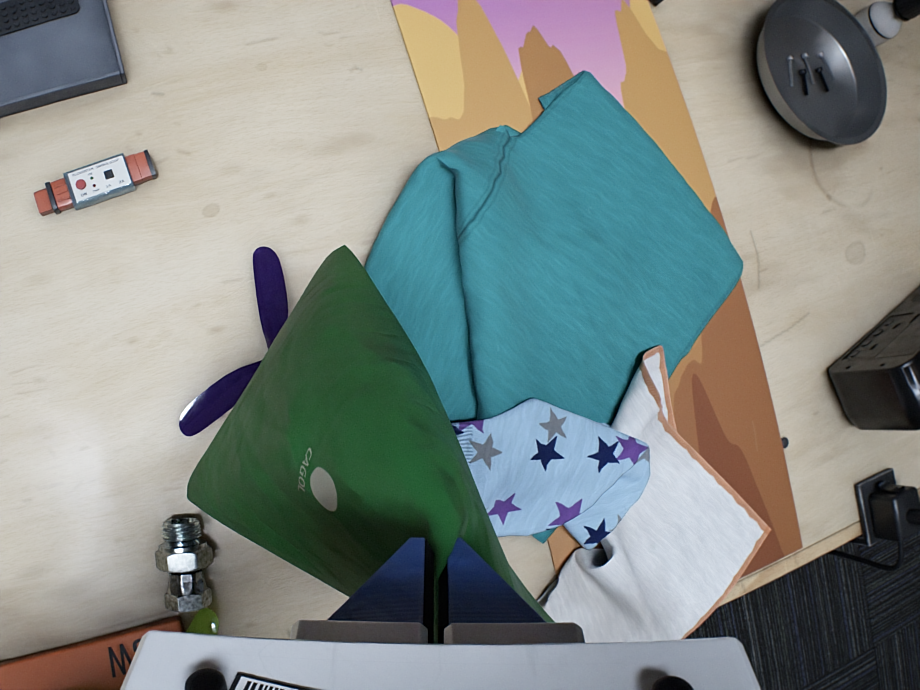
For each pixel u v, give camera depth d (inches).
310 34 16.42
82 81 15.01
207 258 15.71
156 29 15.92
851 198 18.42
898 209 18.70
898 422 15.80
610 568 15.22
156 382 15.36
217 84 16.02
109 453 15.11
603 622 15.99
